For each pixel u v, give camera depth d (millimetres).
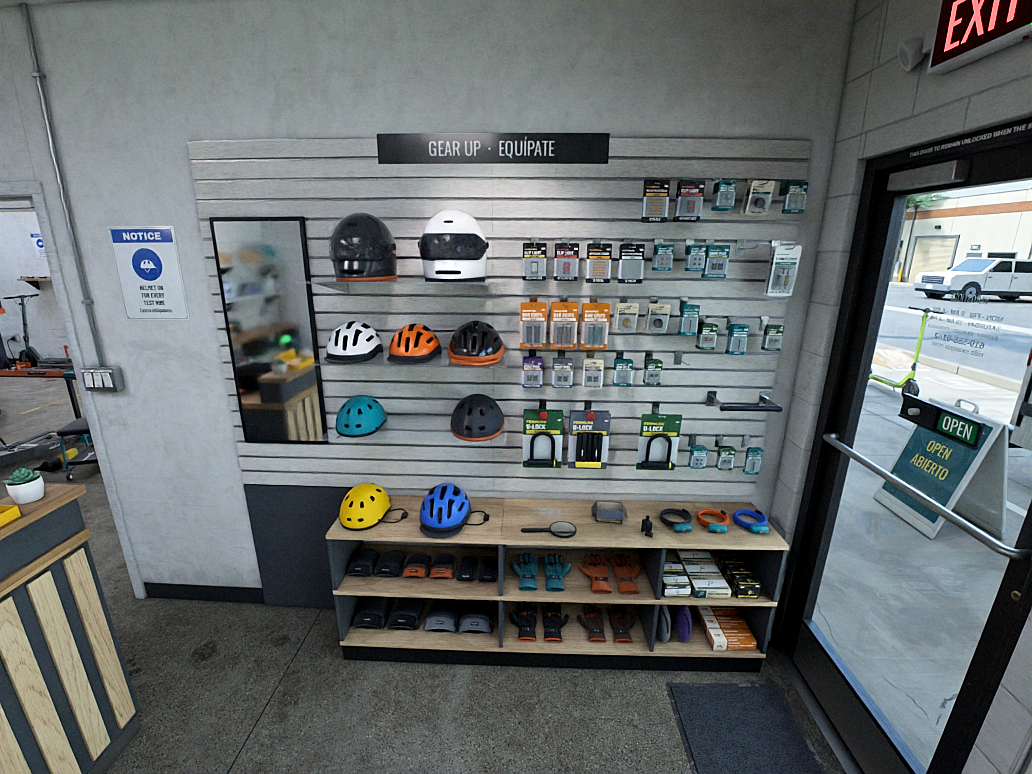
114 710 1623
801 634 2023
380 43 1708
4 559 1269
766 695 1934
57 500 1385
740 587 1939
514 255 1887
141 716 1819
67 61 1753
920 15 1339
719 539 1895
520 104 1750
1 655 1258
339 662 2097
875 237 1626
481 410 1834
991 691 1136
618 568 2109
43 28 1723
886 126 1484
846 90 1678
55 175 1875
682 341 1961
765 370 1994
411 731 1792
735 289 1893
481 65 1718
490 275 1913
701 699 1920
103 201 1899
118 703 1638
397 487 2201
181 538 2352
